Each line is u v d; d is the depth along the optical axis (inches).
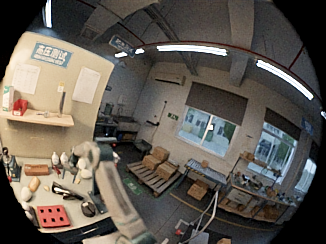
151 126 132.03
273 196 30.24
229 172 76.05
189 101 108.86
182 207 59.16
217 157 87.22
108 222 19.01
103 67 30.52
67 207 11.55
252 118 72.08
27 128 11.76
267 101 62.19
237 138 77.88
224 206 54.46
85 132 33.52
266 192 38.48
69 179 20.52
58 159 21.17
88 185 23.58
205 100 99.55
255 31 23.53
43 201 6.65
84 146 14.75
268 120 60.82
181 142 109.13
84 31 38.07
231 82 79.88
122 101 122.85
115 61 97.29
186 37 65.37
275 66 20.48
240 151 75.96
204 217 49.63
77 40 50.82
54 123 17.07
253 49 38.03
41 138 17.46
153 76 128.57
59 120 19.43
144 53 121.50
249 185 53.25
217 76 93.86
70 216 9.78
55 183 13.47
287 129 44.54
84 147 14.63
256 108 69.87
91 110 33.19
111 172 12.05
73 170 17.47
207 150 96.61
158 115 129.16
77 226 8.51
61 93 19.48
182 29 56.95
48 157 20.30
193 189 75.79
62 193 13.10
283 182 34.43
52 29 22.91
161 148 110.26
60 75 18.81
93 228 13.63
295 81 13.11
